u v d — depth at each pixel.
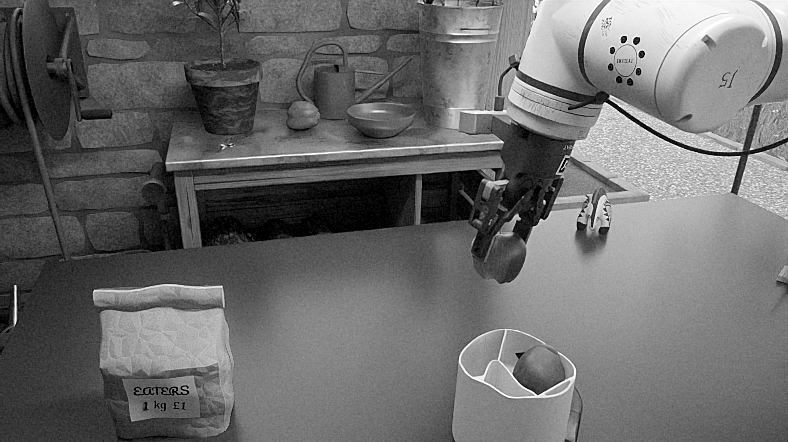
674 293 1.199
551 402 0.731
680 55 0.479
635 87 0.526
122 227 1.912
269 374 0.951
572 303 1.158
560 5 0.600
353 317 1.099
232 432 0.838
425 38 1.644
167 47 1.741
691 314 1.132
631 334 1.069
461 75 1.641
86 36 1.683
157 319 0.790
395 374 0.957
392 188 1.912
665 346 1.039
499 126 0.717
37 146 1.424
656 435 0.850
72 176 1.818
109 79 1.732
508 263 0.728
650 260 1.323
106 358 0.775
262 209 1.979
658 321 1.108
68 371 0.947
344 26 1.852
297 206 2.006
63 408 0.873
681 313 1.134
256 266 1.262
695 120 0.506
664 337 1.063
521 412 0.729
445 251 1.341
